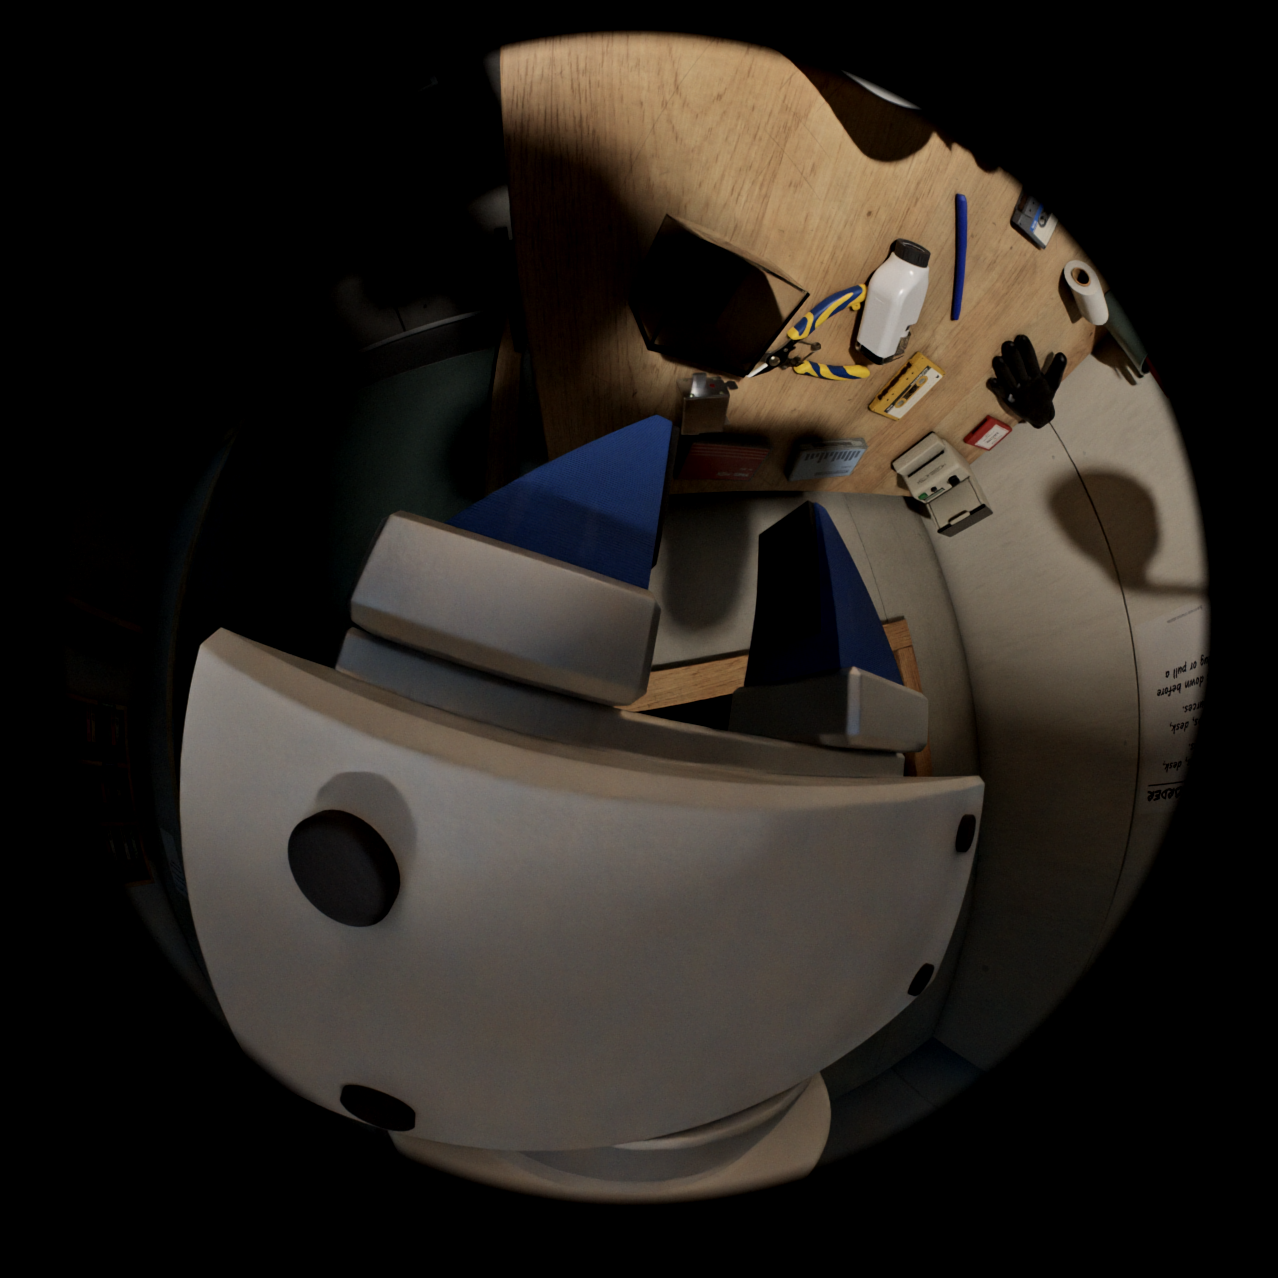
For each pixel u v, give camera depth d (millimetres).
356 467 500
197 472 487
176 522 433
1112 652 155
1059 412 177
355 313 491
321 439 519
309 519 466
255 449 512
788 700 56
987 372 201
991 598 419
